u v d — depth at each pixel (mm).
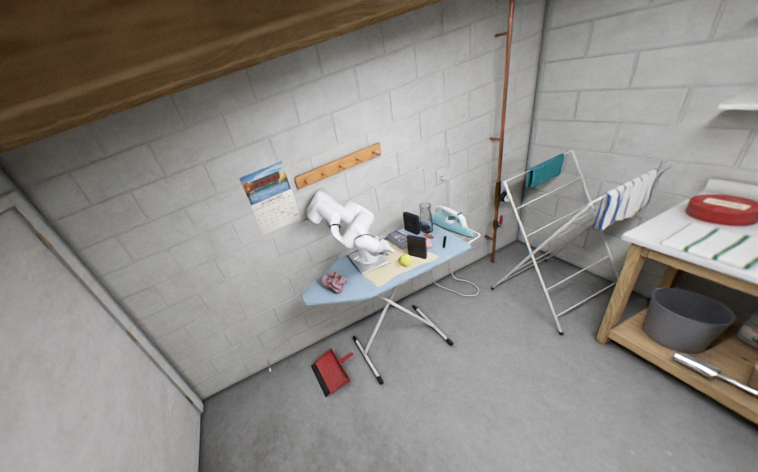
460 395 1514
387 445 1424
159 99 1176
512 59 1627
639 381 1336
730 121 1140
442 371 1646
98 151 1184
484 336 1745
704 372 1194
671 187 1373
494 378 1533
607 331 1459
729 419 1148
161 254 1451
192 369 1827
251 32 522
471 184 1929
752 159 1127
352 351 1937
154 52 488
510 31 1452
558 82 1640
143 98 1160
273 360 2029
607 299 1708
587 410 1305
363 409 1602
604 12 1353
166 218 1384
